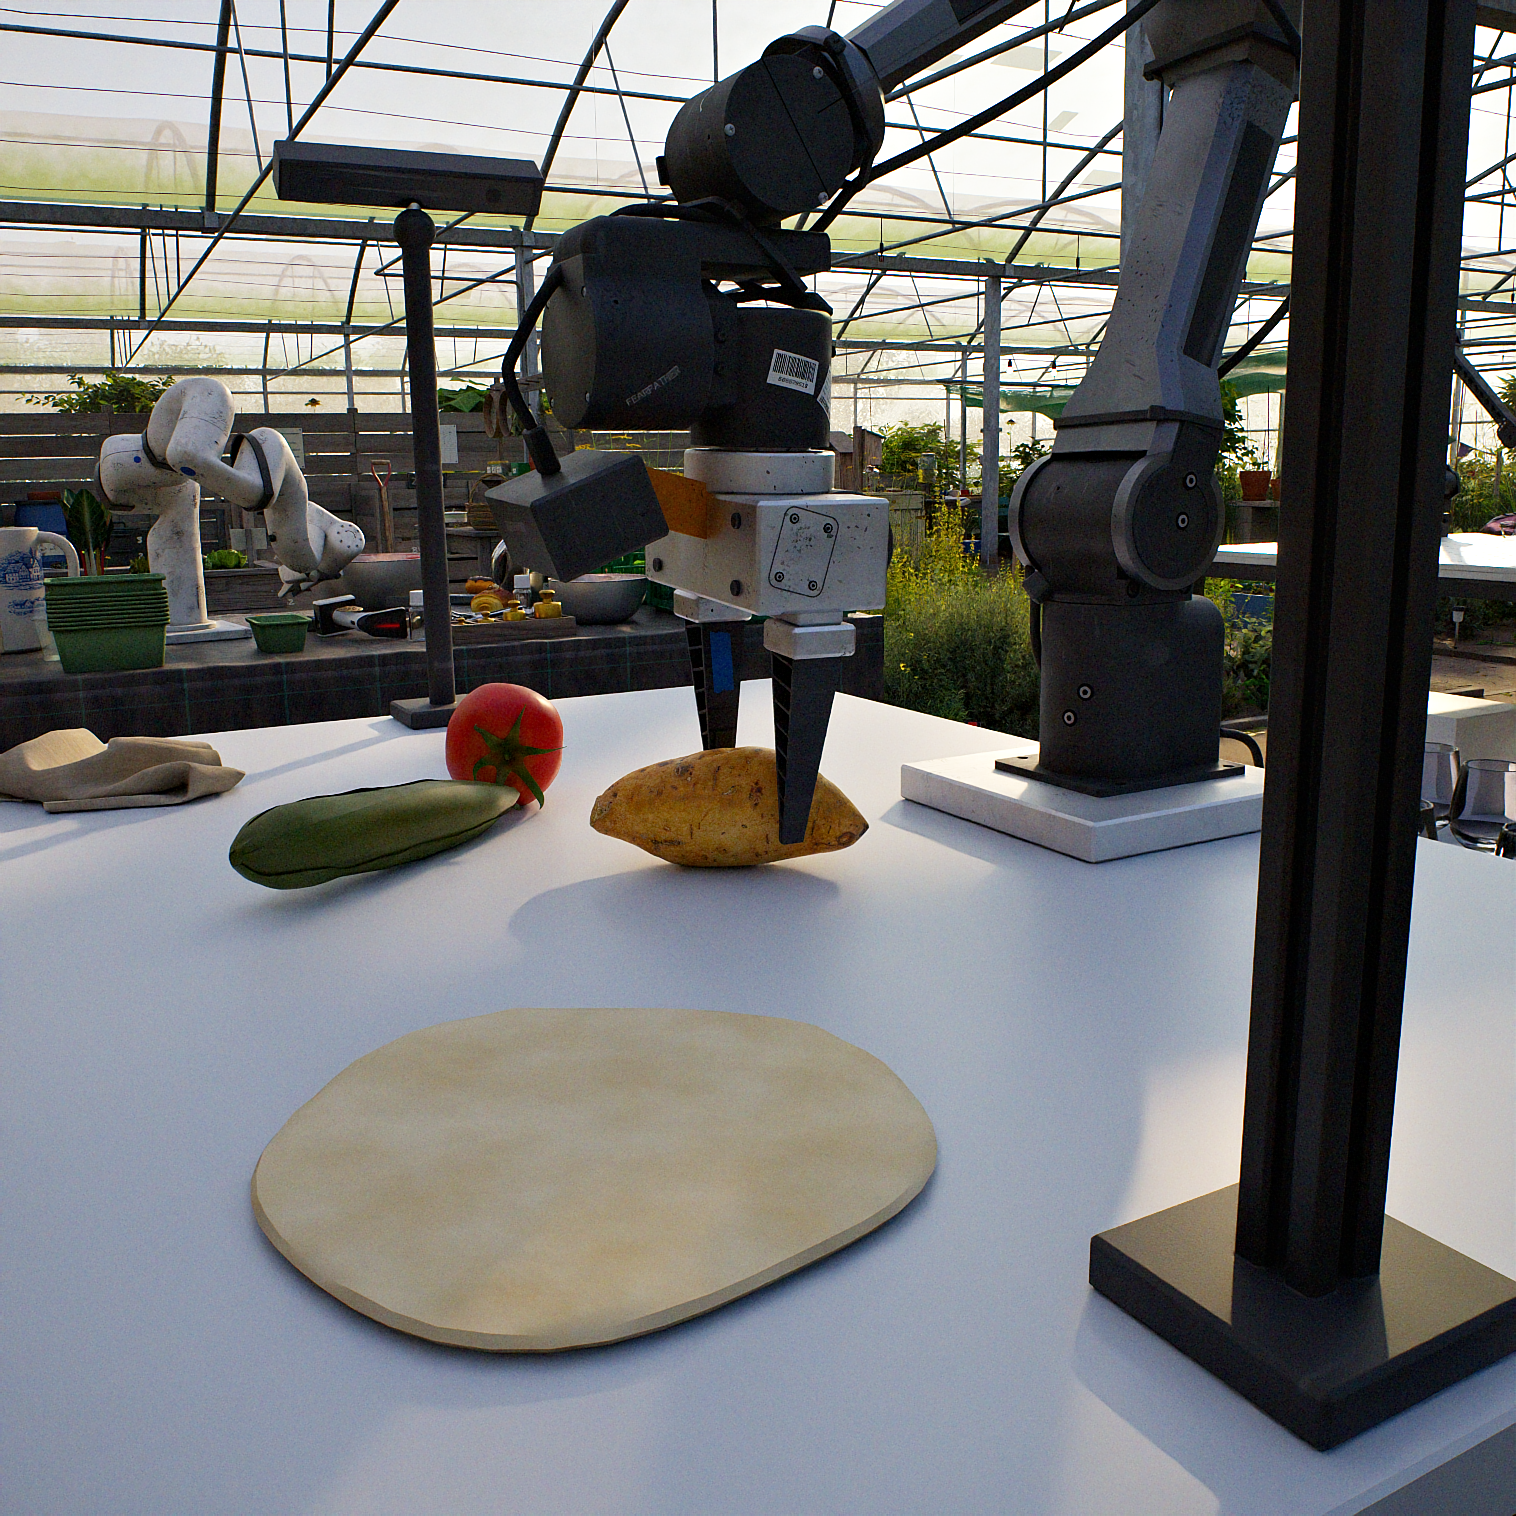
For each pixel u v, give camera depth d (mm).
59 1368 258
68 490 5438
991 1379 251
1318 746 244
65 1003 442
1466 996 428
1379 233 216
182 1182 327
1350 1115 248
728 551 522
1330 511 236
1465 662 7413
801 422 527
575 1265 279
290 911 534
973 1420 241
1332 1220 251
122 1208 315
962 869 575
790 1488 225
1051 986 443
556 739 685
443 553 926
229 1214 313
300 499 2506
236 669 2208
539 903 539
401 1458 233
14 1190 324
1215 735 666
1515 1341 252
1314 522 236
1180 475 606
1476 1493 236
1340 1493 221
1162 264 623
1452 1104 356
